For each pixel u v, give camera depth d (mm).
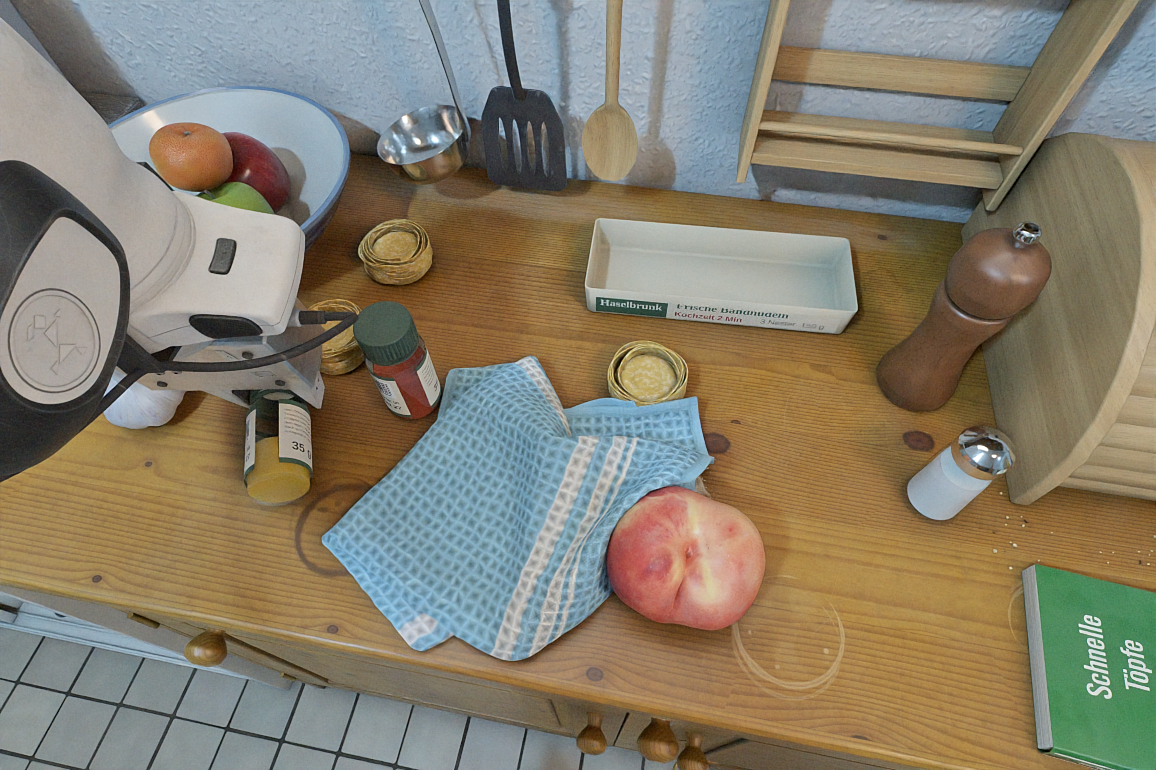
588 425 490
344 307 531
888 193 610
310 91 633
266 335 371
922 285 572
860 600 426
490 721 1159
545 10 525
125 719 1169
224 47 610
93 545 454
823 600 427
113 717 1171
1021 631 414
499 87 534
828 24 495
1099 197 412
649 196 640
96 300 248
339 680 971
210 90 610
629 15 516
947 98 525
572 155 640
